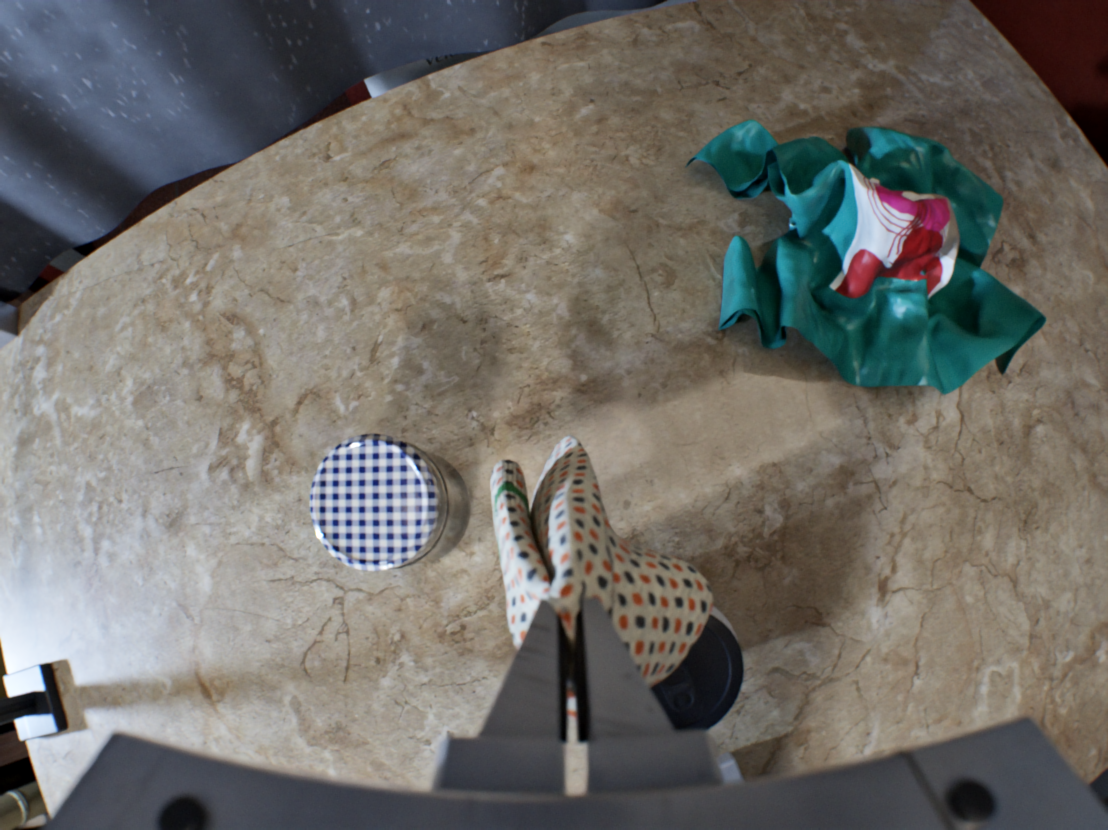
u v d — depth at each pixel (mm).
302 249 374
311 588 316
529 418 336
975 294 295
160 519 330
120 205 385
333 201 382
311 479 333
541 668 94
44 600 318
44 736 290
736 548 311
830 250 329
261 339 358
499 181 377
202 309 368
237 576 319
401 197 379
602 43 409
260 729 294
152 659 306
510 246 364
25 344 375
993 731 52
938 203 261
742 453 324
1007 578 292
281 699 299
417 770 286
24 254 366
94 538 329
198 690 300
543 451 331
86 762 285
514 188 375
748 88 392
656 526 317
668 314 347
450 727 293
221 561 322
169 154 369
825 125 381
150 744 52
